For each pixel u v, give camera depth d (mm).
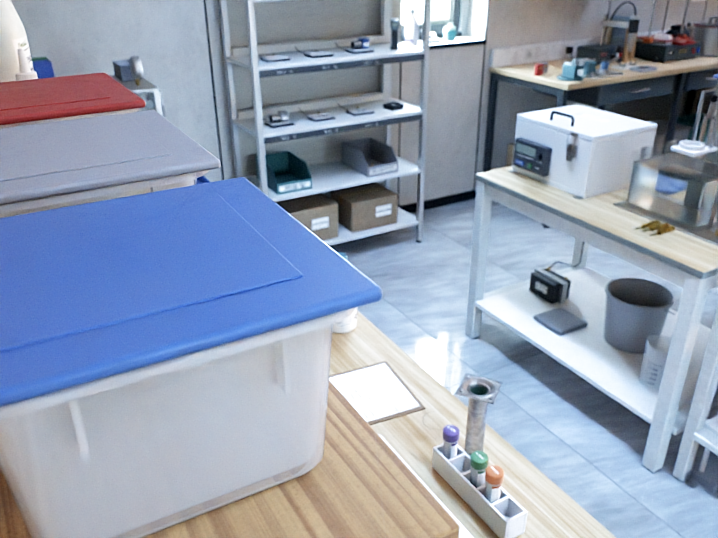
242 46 3468
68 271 295
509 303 2948
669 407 2159
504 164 4719
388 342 1392
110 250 314
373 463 339
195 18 3298
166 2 3204
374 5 3750
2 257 308
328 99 3753
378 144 3900
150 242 322
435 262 3780
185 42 3319
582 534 942
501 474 936
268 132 3281
